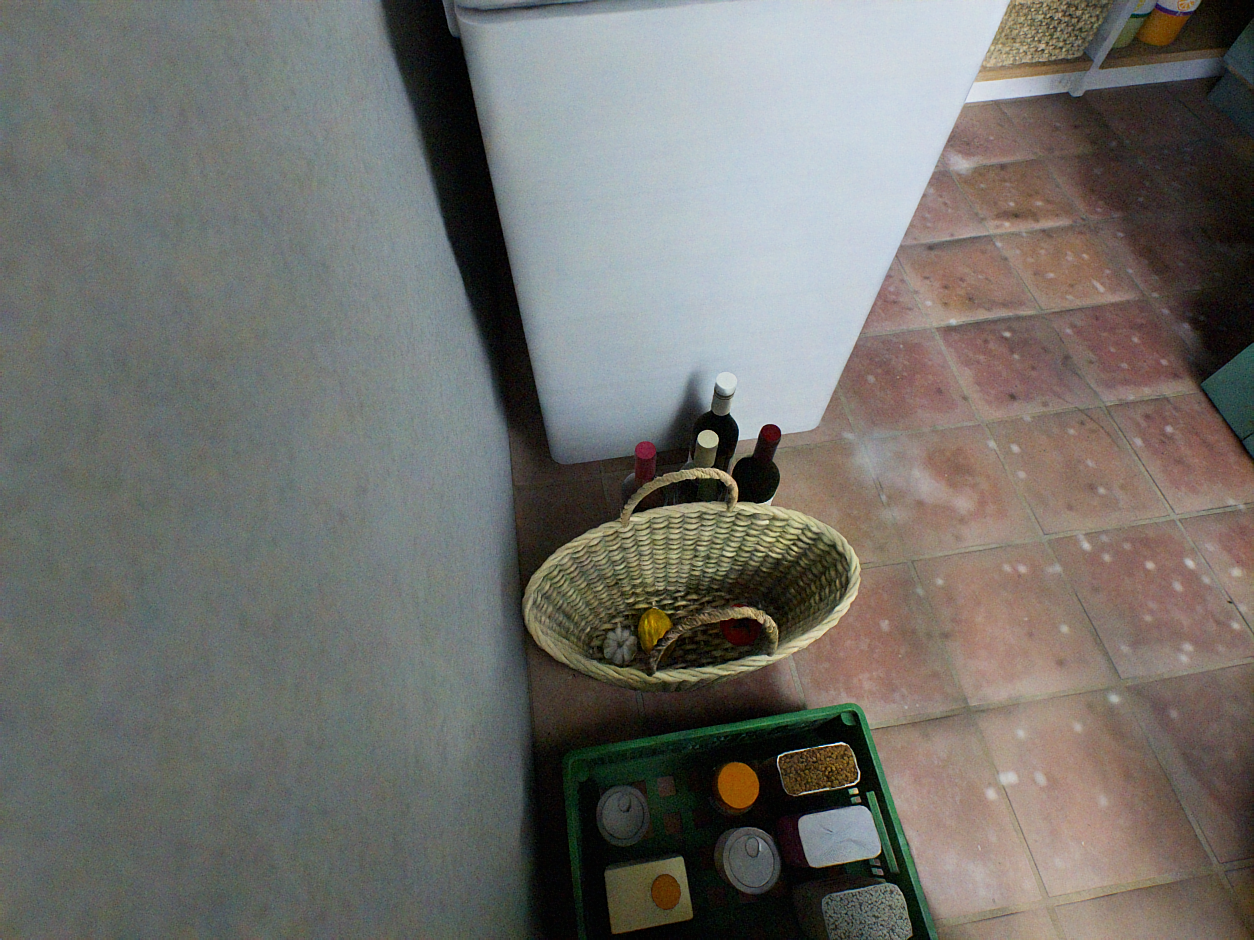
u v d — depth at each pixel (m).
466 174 1.182
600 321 0.868
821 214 0.770
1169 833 0.915
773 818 0.918
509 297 1.453
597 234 0.743
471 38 0.553
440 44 1.070
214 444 0.236
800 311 0.915
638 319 0.876
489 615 0.765
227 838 0.211
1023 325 1.396
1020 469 1.216
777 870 0.797
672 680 0.771
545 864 0.904
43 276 0.168
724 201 0.731
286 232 0.329
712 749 0.964
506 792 0.713
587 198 0.699
